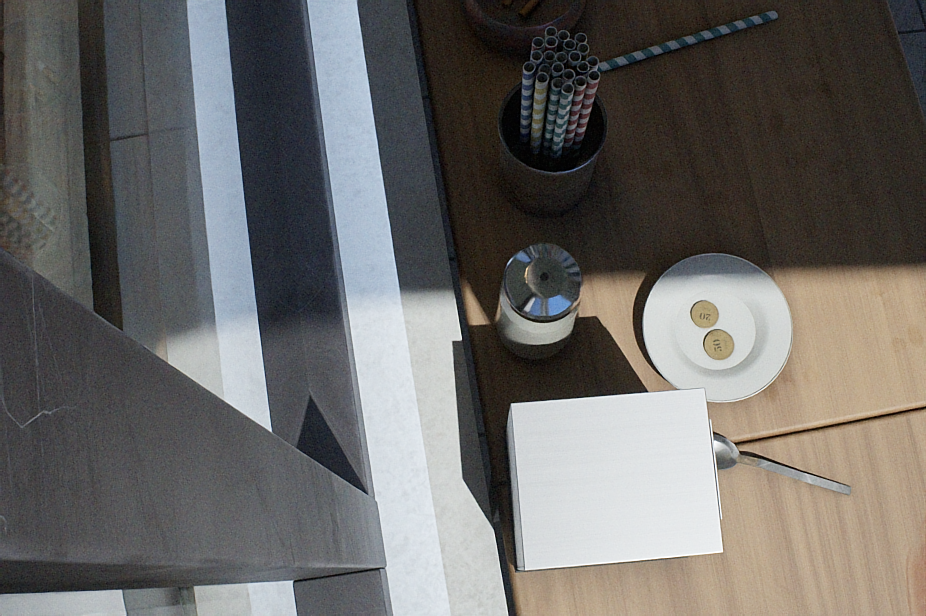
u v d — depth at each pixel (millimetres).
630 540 648
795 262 846
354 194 831
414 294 811
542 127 734
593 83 663
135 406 219
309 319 757
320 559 445
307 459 458
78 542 172
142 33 405
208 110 525
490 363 829
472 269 847
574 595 786
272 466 370
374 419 789
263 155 699
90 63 329
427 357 800
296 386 684
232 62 623
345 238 823
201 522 258
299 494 419
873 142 870
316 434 737
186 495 248
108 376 204
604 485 656
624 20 899
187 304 418
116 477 199
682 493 654
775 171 865
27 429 159
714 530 648
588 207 859
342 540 530
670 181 863
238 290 534
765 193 860
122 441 206
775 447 811
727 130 874
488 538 767
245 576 416
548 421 666
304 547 409
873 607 780
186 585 346
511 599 1674
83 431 185
